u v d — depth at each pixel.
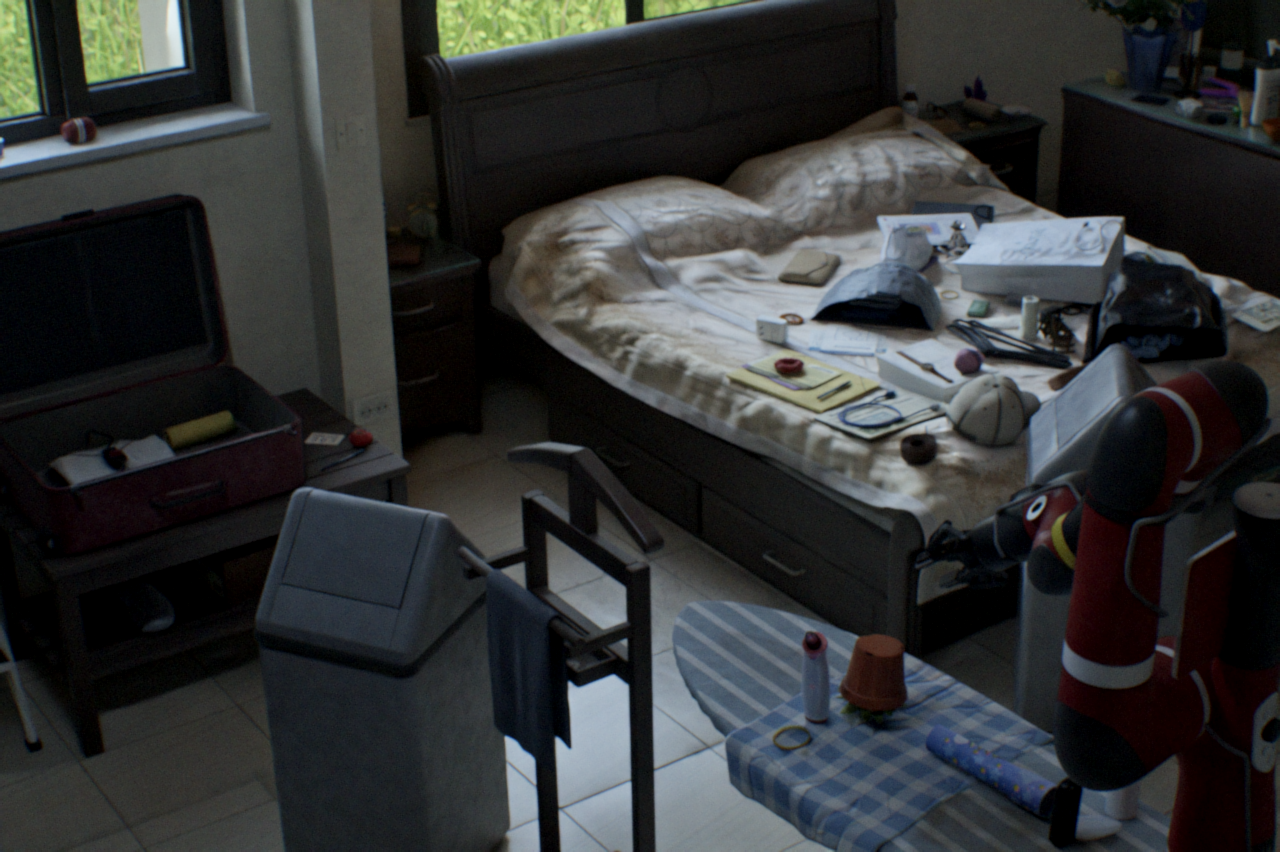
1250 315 5.346
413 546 3.695
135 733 4.563
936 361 5.084
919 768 2.846
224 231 4.878
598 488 3.358
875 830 2.711
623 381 5.441
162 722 4.604
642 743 3.489
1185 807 2.458
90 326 4.694
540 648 3.380
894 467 4.666
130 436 4.748
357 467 4.699
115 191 4.674
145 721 4.609
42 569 4.387
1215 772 2.418
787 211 6.199
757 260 5.864
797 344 5.355
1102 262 5.489
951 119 7.074
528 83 5.997
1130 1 6.329
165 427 4.795
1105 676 2.246
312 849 3.947
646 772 3.520
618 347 5.498
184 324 4.834
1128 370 4.284
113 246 4.690
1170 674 2.365
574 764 4.427
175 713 4.639
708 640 3.186
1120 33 7.718
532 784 4.362
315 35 4.676
